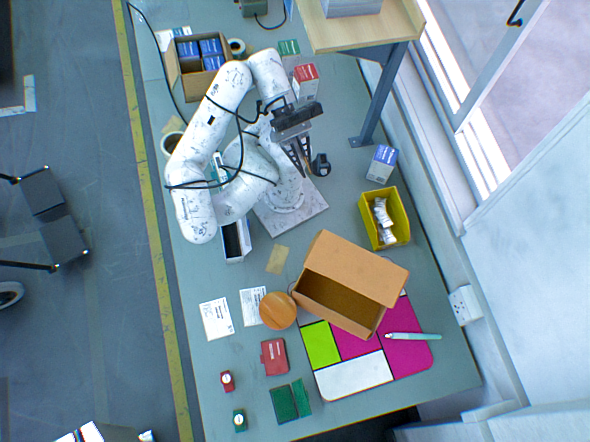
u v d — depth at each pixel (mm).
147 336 2107
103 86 2621
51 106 2542
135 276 2210
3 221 2264
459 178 1385
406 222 1467
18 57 2651
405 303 1427
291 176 1316
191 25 1800
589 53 3112
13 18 2759
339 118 1684
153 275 2219
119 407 1983
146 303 2164
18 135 2455
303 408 1254
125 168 2430
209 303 1382
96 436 1213
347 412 1295
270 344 1335
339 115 1690
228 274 1423
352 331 1354
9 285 1982
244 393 1293
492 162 1421
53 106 2543
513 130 2808
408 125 1499
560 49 3105
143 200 2366
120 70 2673
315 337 1364
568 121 892
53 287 2159
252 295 1402
